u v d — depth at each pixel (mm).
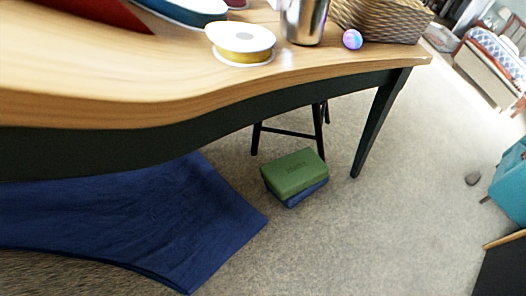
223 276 500
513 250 1031
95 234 379
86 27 118
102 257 370
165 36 139
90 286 355
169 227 443
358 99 1289
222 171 627
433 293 947
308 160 745
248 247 591
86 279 357
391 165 1187
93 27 119
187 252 450
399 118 1454
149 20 139
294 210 751
